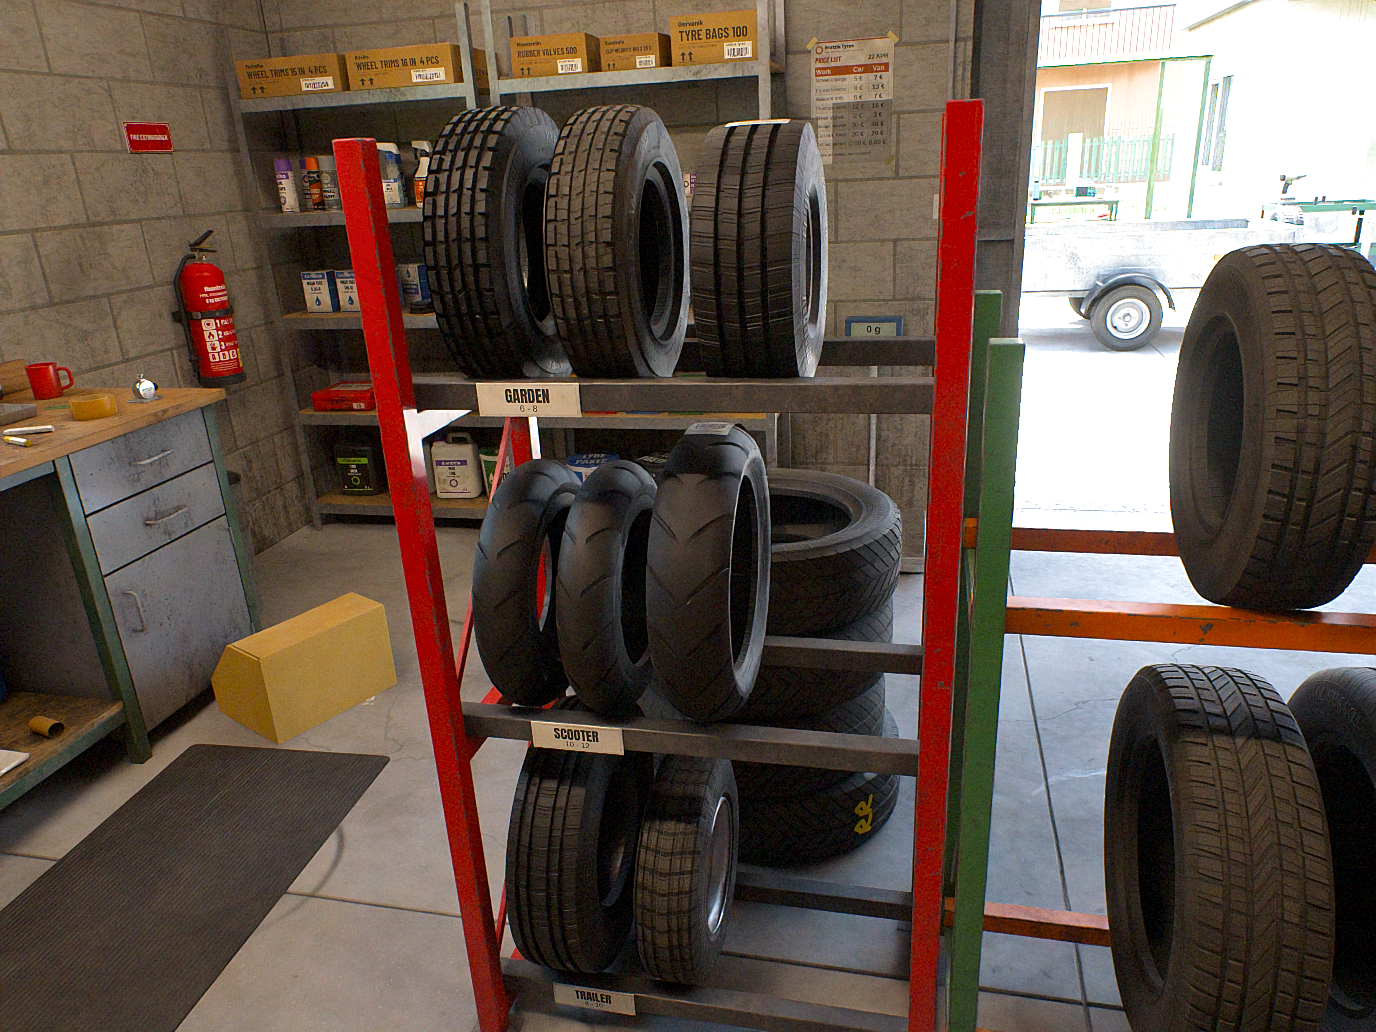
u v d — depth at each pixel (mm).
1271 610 1243
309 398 4368
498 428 4398
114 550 2510
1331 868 1262
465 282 1276
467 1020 1785
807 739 1448
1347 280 1112
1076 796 2304
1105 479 4425
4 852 2314
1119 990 1644
